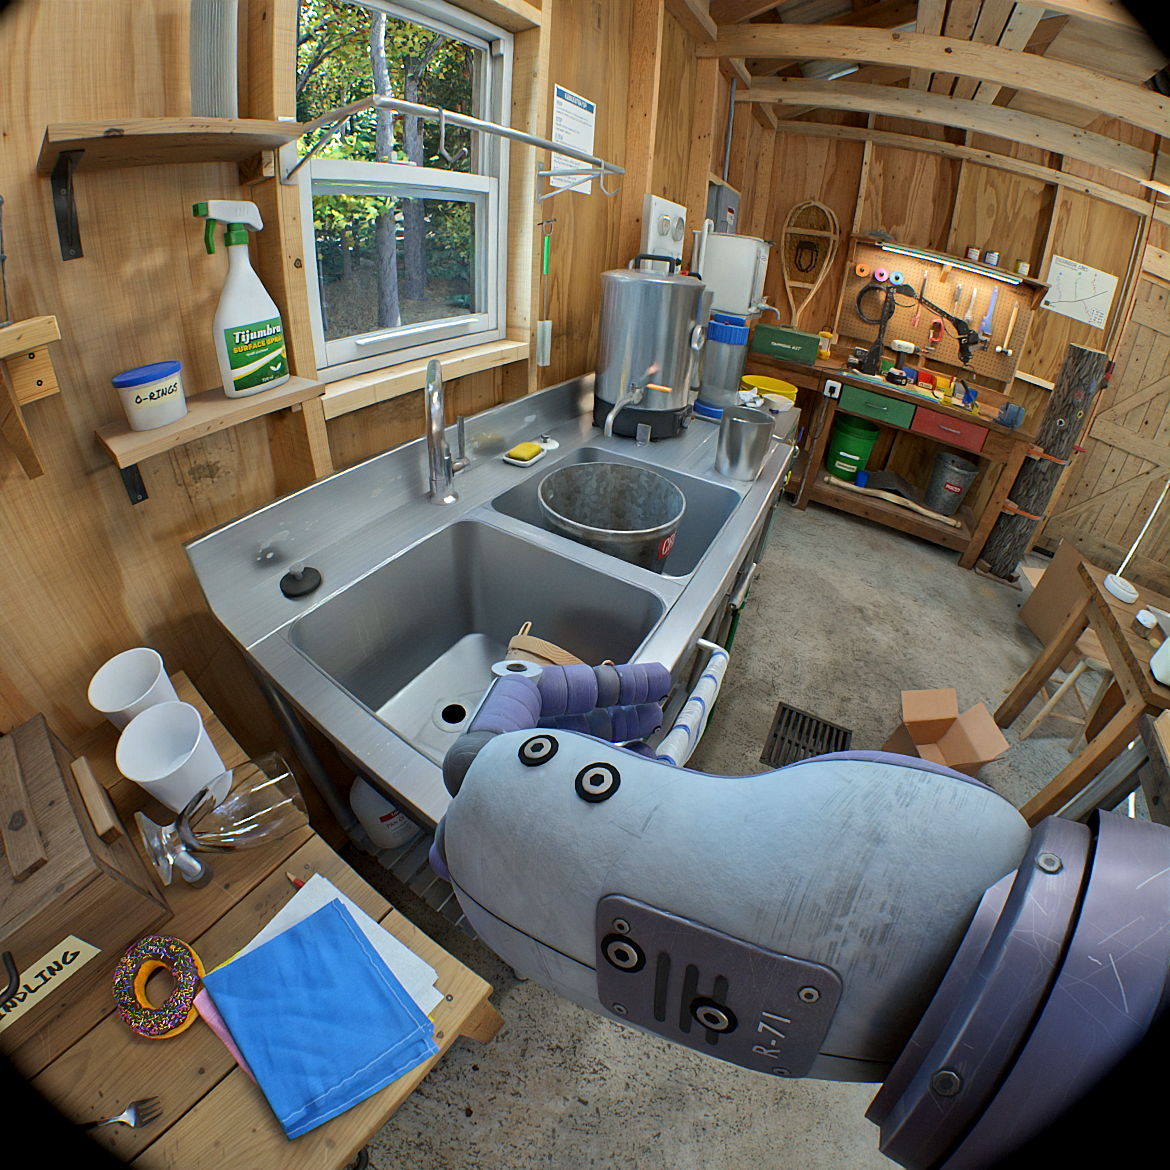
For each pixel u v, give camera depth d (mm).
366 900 410
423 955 371
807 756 1450
